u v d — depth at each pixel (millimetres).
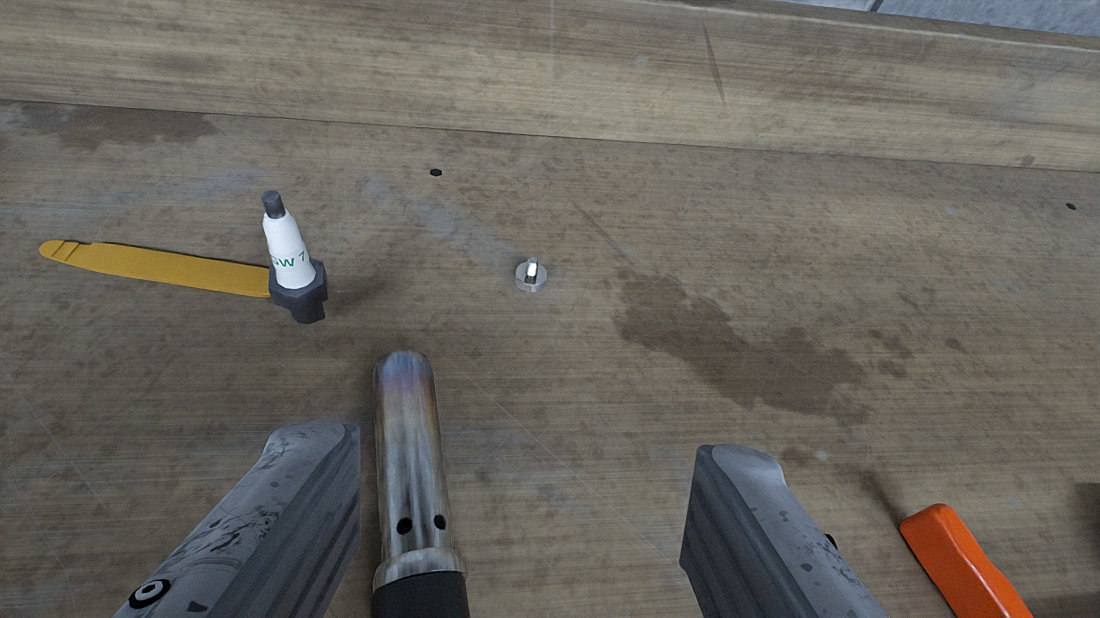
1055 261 367
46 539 195
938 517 221
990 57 352
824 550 76
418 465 201
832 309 313
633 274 308
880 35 333
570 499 229
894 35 334
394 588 173
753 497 85
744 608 77
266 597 65
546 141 366
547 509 225
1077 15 369
